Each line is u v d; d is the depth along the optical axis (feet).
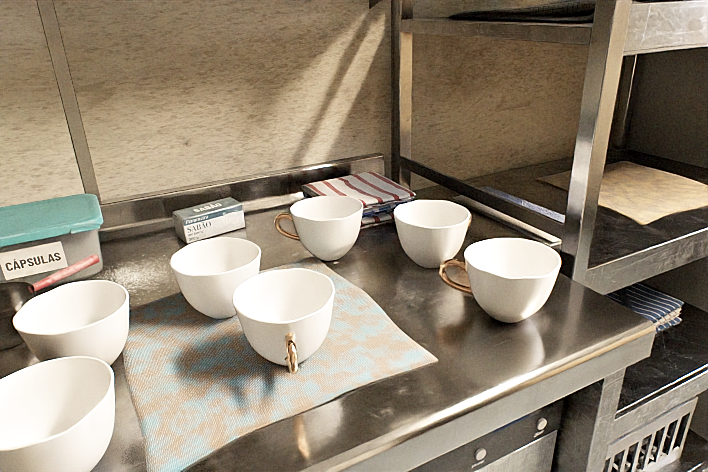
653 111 4.617
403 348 1.957
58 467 1.313
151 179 3.060
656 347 4.053
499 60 3.932
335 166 3.508
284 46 3.150
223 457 1.522
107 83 2.783
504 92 4.063
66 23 2.608
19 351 2.020
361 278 2.464
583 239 2.460
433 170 3.359
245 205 3.292
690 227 3.192
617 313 2.135
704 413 4.812
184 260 2.208
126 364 1.916
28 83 2.621
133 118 2.901
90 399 1.572
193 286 2.009
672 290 4.826
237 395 1.754
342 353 1.944
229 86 3.081
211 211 2.899
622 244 3.007
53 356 1.709
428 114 3.805
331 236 2.480
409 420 1.632
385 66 3.509
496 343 1.977
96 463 1.436
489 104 4.035
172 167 3.092
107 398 1.388
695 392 3.693
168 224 3.091
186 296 2.080
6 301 2.210
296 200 3.420
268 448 1.547
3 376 1.886
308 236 2.508
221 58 3.006
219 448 1.553
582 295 2.269
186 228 2.832
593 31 2.143
